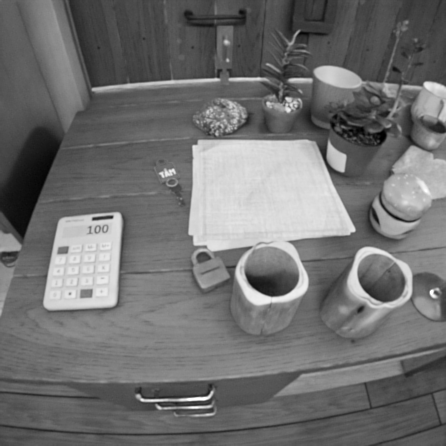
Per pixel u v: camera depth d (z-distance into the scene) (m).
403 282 0.312
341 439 1.016
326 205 0.494
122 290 0.405
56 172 0.551
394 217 0.423
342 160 0.518
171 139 0.611
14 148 0.509
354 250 0.446
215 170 0.544
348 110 0.479
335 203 0.497
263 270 0.381
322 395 1.127
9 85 0.480
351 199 0.511
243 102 0.700
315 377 1.091
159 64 0.715
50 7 0.493
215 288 0.406
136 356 0.350
